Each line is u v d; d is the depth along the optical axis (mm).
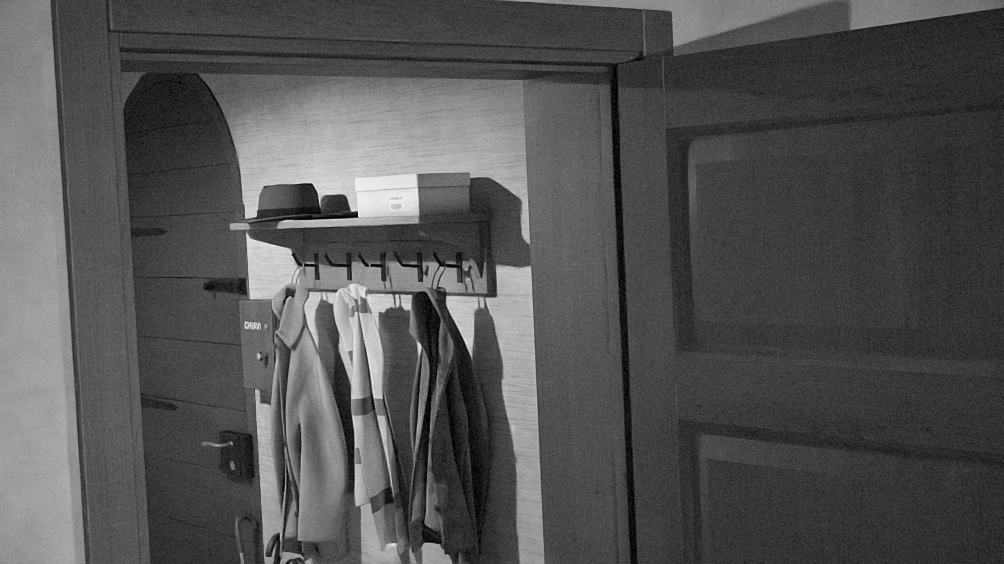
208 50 2101
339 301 4422
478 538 4141
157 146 5623
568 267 2771
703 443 2485
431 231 3937
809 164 2269
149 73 5628
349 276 4565
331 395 4573
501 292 4019
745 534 2421
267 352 4906
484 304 4083
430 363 4056
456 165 4139
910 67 2116
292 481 4656
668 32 2636
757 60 2327
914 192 2130
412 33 2296
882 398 2193
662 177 2500
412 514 4084
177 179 5510
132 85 5758
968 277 2073
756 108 2336
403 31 2286
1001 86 2009
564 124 2751
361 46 2258
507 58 2433
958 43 2055
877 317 2194
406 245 4317
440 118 4183
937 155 2097
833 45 2215
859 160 2199
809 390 2295
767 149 2333
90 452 1984
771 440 2377
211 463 5455
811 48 2246
